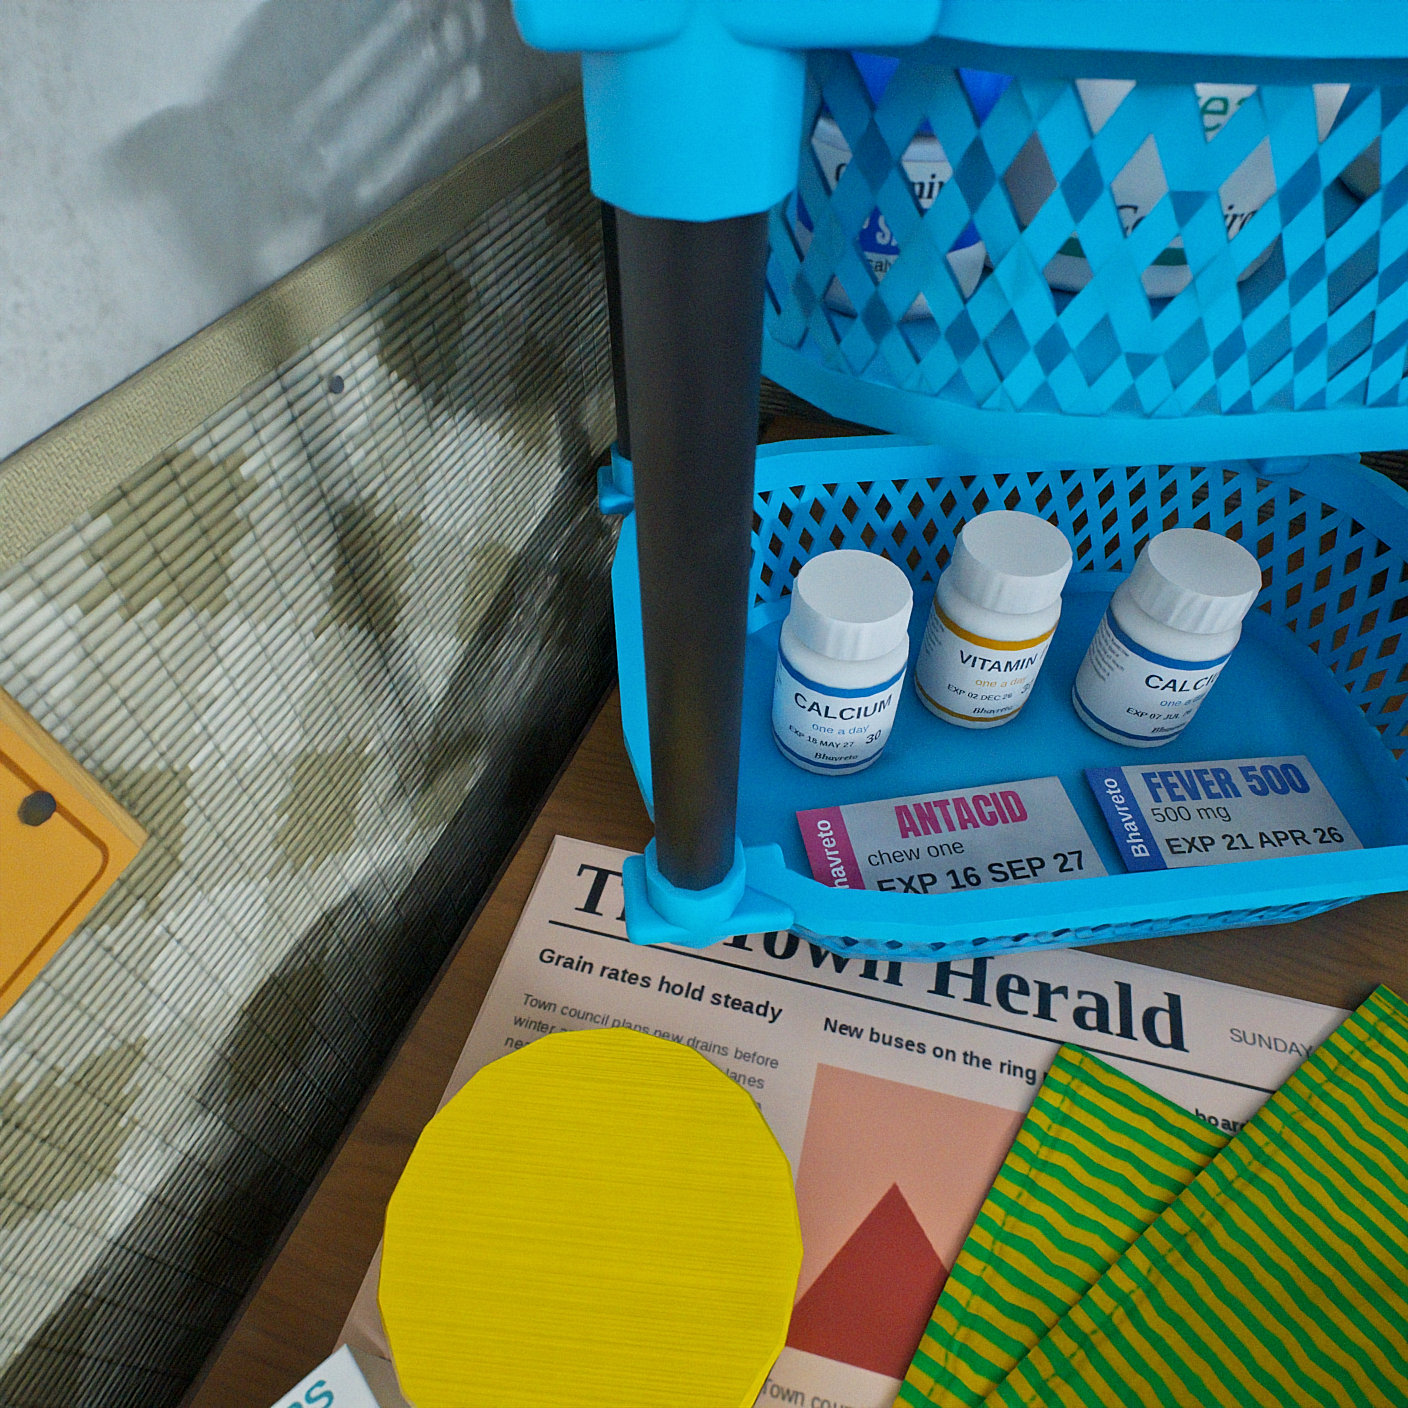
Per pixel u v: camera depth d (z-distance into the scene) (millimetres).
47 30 148
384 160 228
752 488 138
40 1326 216
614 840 324
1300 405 144
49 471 161
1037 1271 237
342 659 258
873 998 286
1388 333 133
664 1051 220
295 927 271
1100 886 230
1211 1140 258
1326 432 150
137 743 197
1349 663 357
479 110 258
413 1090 267
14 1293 206
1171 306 125
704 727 169
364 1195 249
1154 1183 251
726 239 105
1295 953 299
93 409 168
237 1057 261
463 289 264
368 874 302
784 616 391
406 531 270
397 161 233
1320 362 136
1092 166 108
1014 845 312
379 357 237
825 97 112
